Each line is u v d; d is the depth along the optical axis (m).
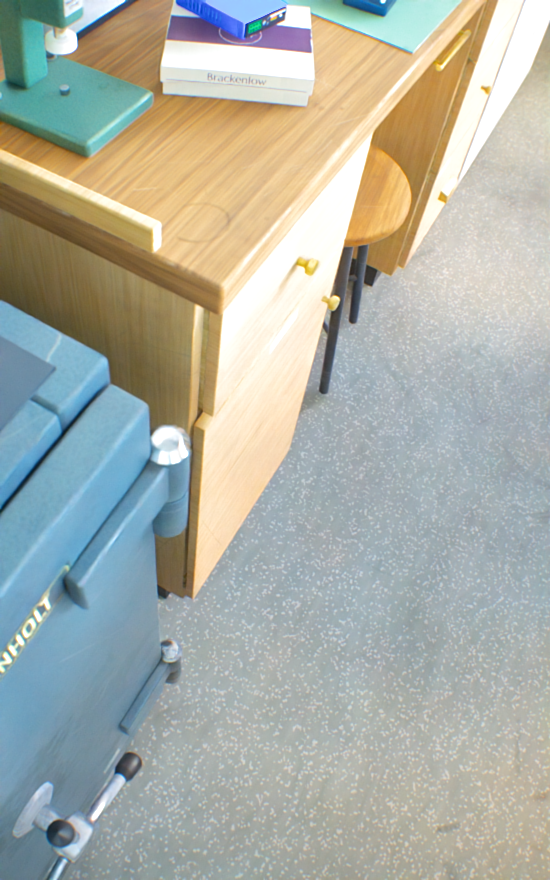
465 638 1.493
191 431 0.902
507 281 2.062
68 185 0.659
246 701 1.375
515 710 1.421
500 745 1.380
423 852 1.258
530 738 1.393
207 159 0.744
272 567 1.528
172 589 1.381
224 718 1.353
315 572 1.533
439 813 1.299
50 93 0.747
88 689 0.783
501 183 2.302
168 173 0.726
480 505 1.665
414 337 1.905
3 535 0.475
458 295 2.006
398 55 0.903
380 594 1.524
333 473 1.664
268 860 1.224
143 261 0.678
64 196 0.663
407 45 0.917
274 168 0.749
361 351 1.858
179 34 0.803
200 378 0.837
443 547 1.598
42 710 0.656
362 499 1.638
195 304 0.706
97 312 0.800
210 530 1.204
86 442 0.519
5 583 0.458
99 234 0.679
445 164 1.679
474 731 1.390
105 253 0.697
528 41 2.092
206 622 1.449
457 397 1.819
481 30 1.344
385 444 1.721
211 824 1.247
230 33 0.815
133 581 0.743
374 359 1.850
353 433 1.726
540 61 2.784
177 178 0.724
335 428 1.728
